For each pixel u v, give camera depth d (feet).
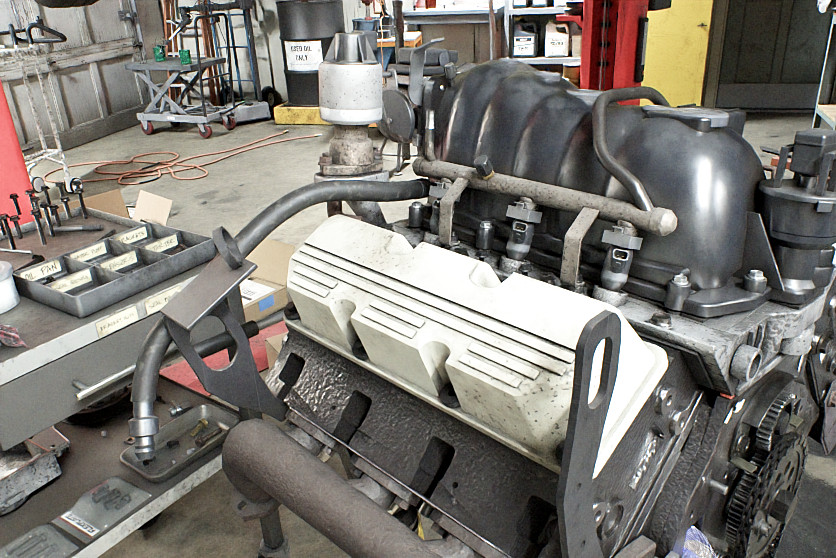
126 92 20.863
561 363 1.628
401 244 2.204
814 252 1.995
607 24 12.139
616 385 1.686
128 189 15.097
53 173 16.628
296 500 2.053
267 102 21.691
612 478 1.736
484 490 1.852
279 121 20.328
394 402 2.123
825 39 17.928
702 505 2.024
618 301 2.006
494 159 2.382
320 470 2.091
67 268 3.953
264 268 9.771
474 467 1.891
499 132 2.367
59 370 3.346
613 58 12.510
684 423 1.944
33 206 4.512
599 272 2.127
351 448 2.151
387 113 2.718
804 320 2.050
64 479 4.222
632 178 1.961
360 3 18.614
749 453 2.228
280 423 7.154
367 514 1.920
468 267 1.952
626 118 2.160
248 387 2.316
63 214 4.854
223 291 1.976
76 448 4.492
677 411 1.908
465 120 2.465
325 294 2.114
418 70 2.595
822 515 5.660
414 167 2.548
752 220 2.027
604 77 12.519
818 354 2.524
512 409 1.672
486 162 2.261
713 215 1.957
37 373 3.260
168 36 21.690
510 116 2.353
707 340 1.807
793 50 18.226
